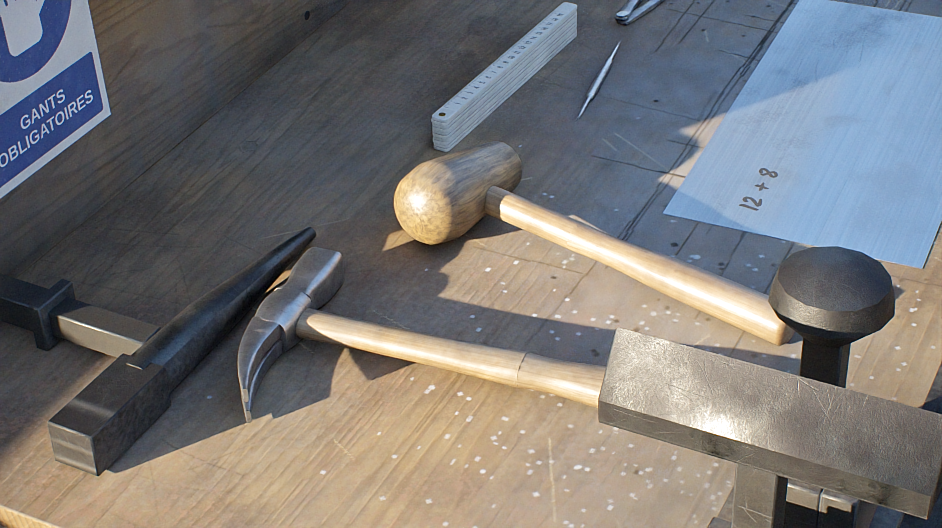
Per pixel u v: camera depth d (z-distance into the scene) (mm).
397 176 1308
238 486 1018
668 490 999
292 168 1325
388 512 994
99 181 1282
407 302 1169
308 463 1033
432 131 1364
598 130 1354
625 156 1318
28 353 1139
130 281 1205
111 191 1299
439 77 1440
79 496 1017
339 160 1332
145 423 1060
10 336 1156
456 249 1221
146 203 1292
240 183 1310
